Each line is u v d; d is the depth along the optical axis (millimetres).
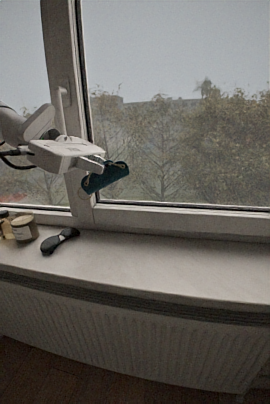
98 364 781
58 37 410
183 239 575
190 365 622
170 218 541
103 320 614
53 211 692
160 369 692
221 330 509
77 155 321
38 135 331
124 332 625
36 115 310
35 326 765
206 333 533
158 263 481
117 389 821
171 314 546
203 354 576
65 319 672
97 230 648
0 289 717
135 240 582
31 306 698
